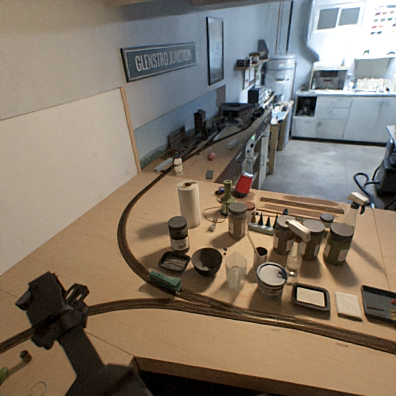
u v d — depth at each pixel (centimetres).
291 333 79.9
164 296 94.7
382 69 447.6
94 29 133.3
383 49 434.0
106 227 133.1
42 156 117.1
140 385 38.7
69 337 44.2
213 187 161.2
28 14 104.1
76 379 70.5
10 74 101.7
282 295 91.8
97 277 104.6
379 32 425.2
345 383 67.9
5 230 107.9
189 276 102.0
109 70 147.2
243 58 372.1
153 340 80.9
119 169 166.7
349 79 433.6
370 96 424.5
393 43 425.5
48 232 126.7
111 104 150.3
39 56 110.5
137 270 105.8
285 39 482.2
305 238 86.1
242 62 342.3
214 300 91.0
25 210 114.2
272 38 489.8
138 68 166.7
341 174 381.1
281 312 86.2
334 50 460.8
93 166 146.0
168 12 188.8
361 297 89.0
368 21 424.1
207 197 151.6
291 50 487.2
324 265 102.1
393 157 318.5
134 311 90.2
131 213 142.6
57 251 119.7
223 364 73.6
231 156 200.8
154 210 143.6
